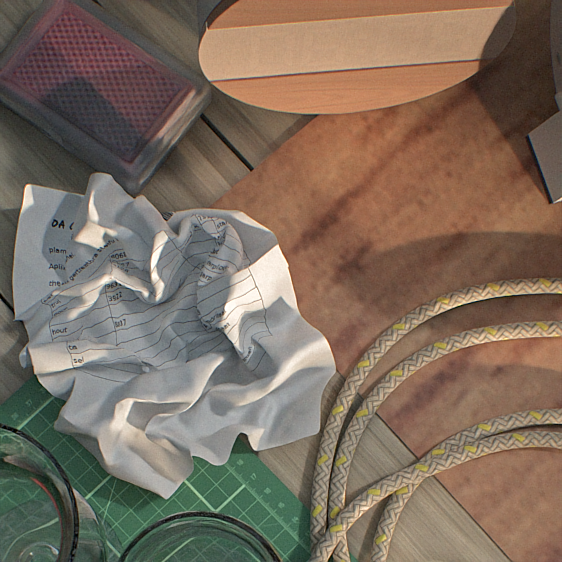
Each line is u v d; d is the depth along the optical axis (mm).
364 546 672
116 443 657
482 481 676
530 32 710
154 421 659
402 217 695
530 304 689
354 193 697
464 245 693
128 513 672
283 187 697
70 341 655
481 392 682
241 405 679
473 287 682
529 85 705
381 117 703
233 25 599
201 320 672
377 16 604
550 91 705
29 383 681
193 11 712
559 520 673
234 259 657
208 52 623
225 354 665
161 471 665
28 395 680
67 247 678
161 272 665
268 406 676
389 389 675
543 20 710
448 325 687
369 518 674
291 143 701
